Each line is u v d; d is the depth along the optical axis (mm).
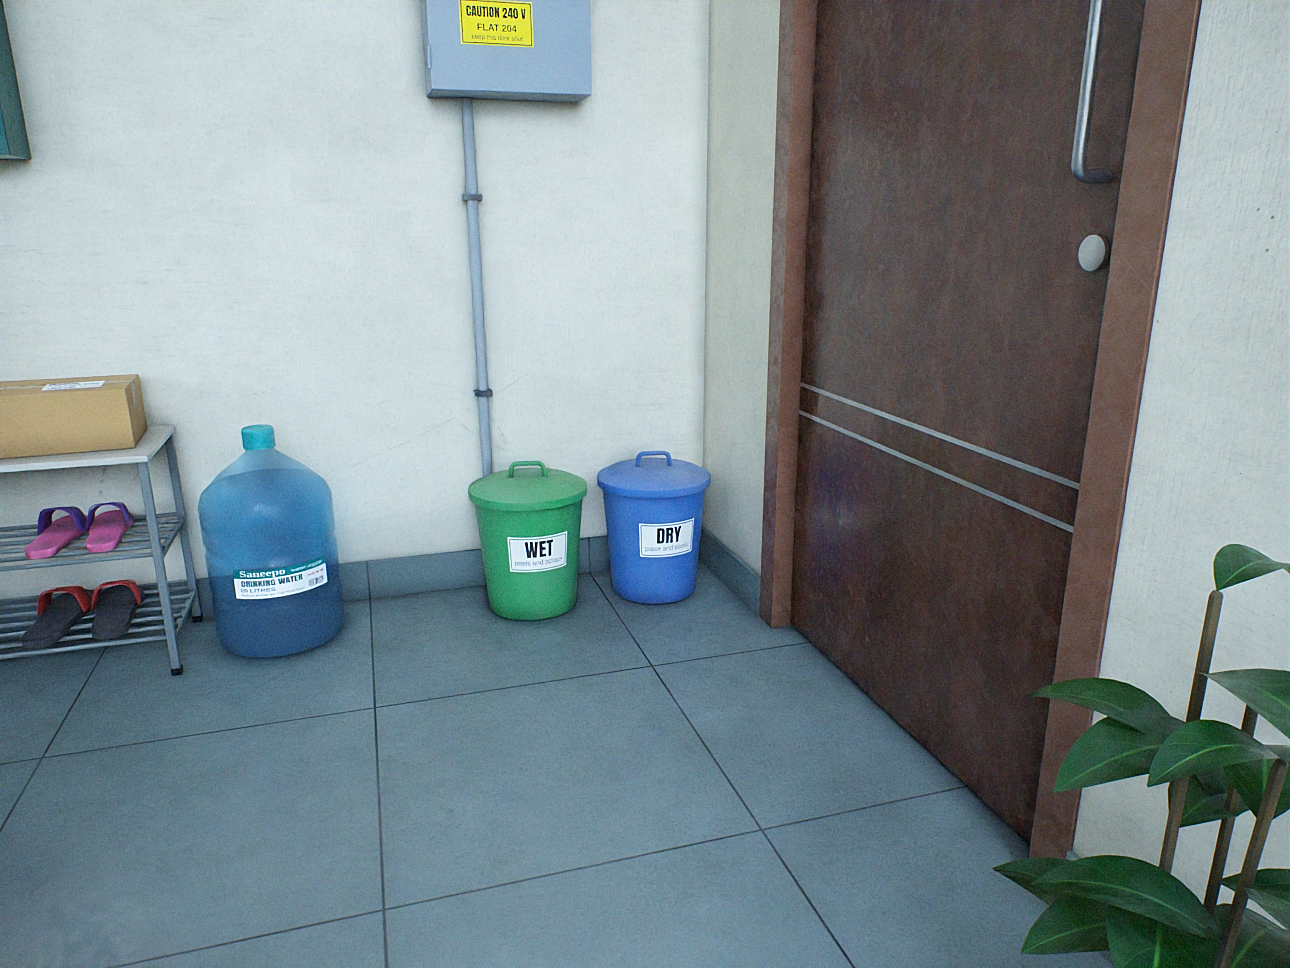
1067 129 1156
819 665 1911
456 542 2293
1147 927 686
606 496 2185
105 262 1901
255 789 1501
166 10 1815
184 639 2039
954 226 1391
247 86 1892
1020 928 1202
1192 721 622
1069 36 1140
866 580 1740
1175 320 981
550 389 2258
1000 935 1191
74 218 1864
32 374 1916
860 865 1320
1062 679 1188
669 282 2275
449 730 1673
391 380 2138
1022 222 1249
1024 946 751
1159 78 967
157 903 1252
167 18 1819
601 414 2316
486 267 2133
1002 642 1368
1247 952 716
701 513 2213
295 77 1913
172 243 1928
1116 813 1125
